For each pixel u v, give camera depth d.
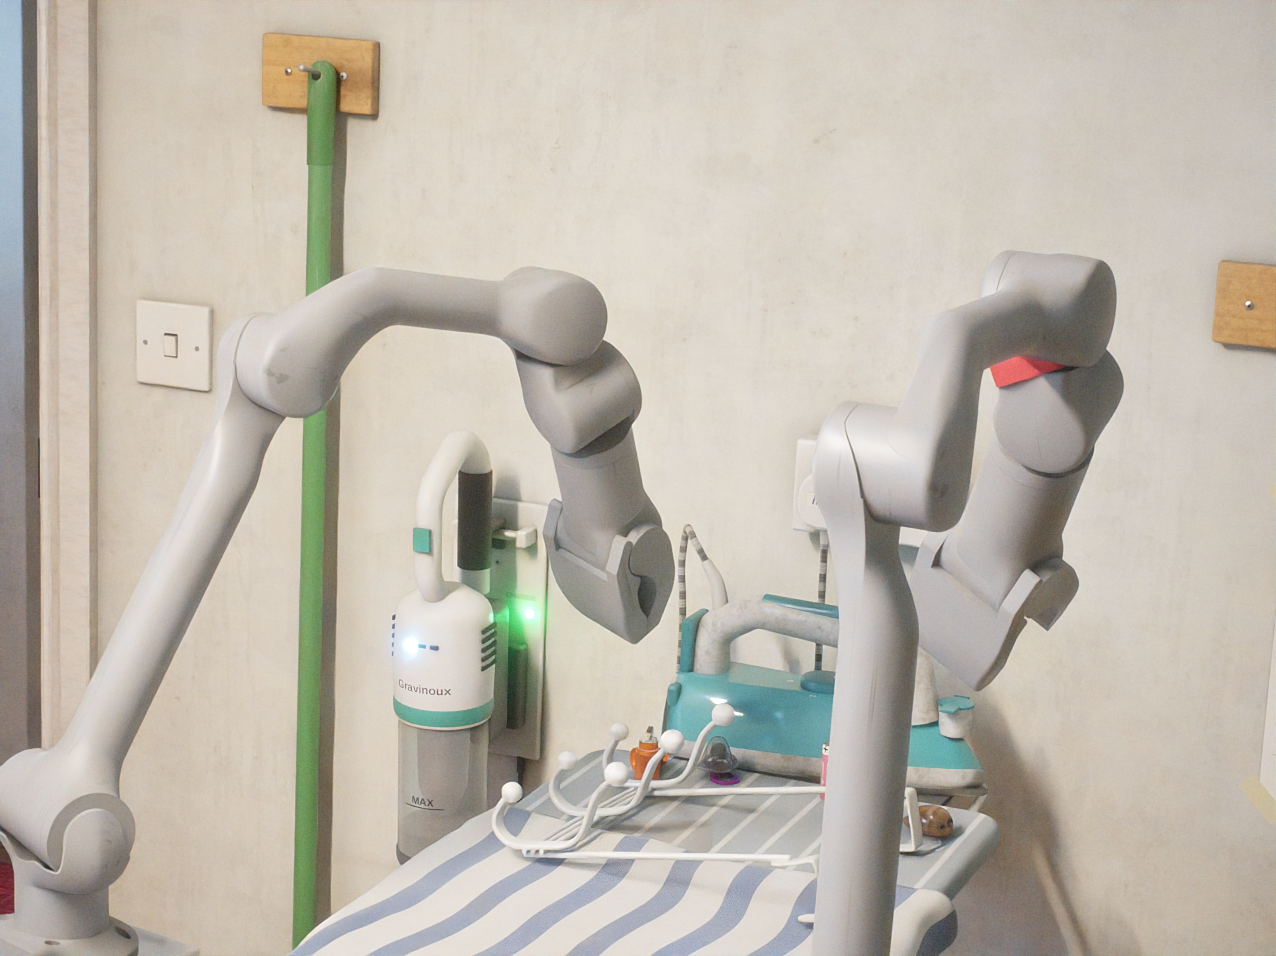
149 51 2.774
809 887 2.183
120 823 1.924
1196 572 2.465
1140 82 2.400
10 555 4.595
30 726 4.660
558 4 2.595
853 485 1.536
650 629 2.275
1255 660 2.460
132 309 2.841
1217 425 2.432
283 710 2.865
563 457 2.140
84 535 2.896
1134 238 2.428
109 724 1.939
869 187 2.513
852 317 2.543
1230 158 2.383
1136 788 2.526
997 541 1.822
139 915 2.987
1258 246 2.388
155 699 2.924
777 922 2.111
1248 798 2.487
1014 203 2.464
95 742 1.937
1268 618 2.448
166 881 2.965
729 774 2.431
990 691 2.562
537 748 2.750
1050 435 1.739
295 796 2.824
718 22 2.537
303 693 2.793
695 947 2.058
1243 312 2.386
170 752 2.930
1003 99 2.449
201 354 2.809
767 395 2.590
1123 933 2.558
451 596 2.598
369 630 2.807
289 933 2.917
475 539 2.650
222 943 2.952
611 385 2.103
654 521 2.219
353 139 2.705
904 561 2.570
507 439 2.704
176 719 2.919
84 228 2.823
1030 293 1.673
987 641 1.866
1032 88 2.437
